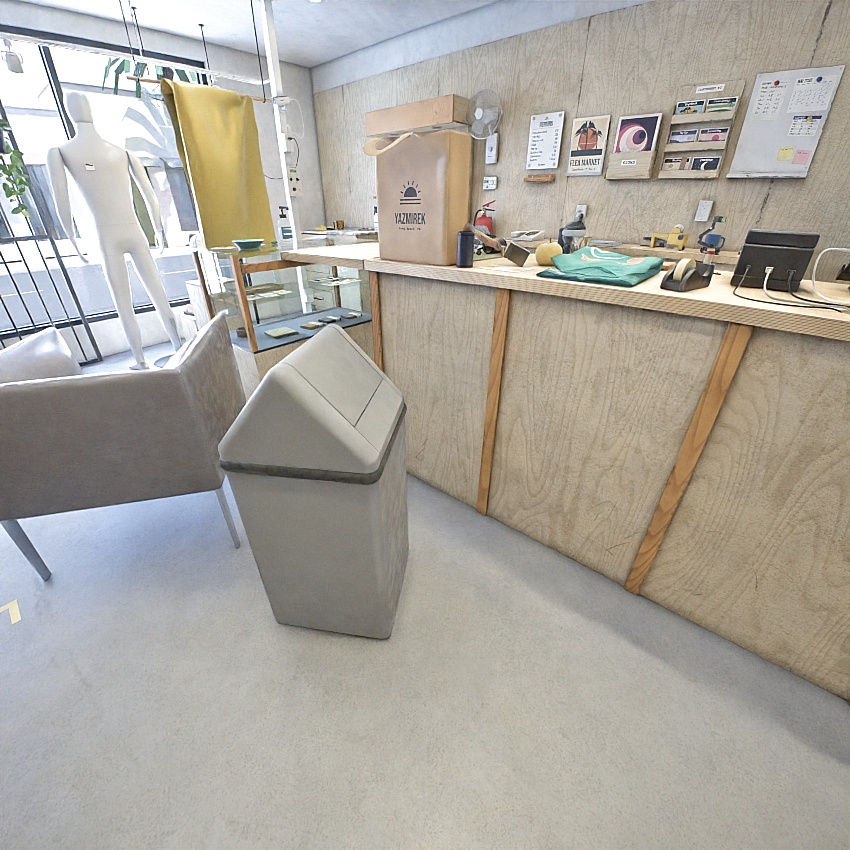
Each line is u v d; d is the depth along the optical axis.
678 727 0.910
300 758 0.867
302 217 4.312
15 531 1.181
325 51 3.402
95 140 2.320
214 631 1.138
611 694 0.982
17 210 2.211
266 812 0.781
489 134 2.792
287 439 0.785
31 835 0.729
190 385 1.105
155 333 3.574
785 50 1.827
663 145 2.309
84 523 1.530
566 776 0.834
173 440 1.134
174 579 1.300
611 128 2.446
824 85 1.786
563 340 1.086
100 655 1.066
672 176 2.309
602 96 2.407
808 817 0.749
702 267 0.956
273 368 0.727
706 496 0.991
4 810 0.760
